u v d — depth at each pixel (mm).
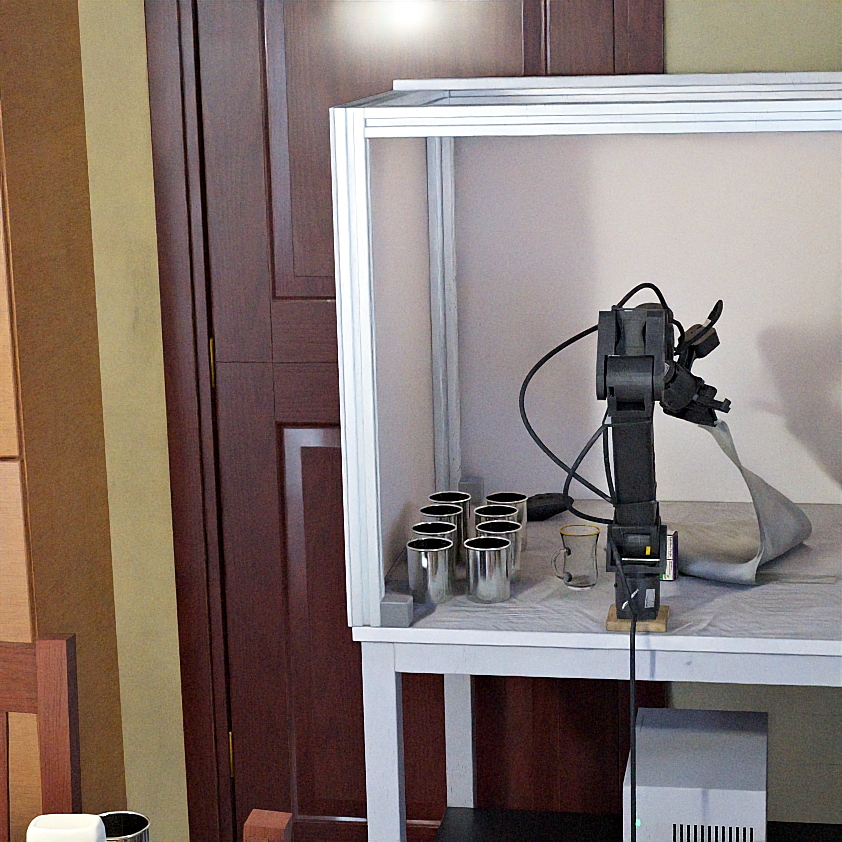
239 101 3549
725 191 3322
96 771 3674
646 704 3629
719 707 3620
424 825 3786
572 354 3425
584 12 3420
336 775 3793
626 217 3360
